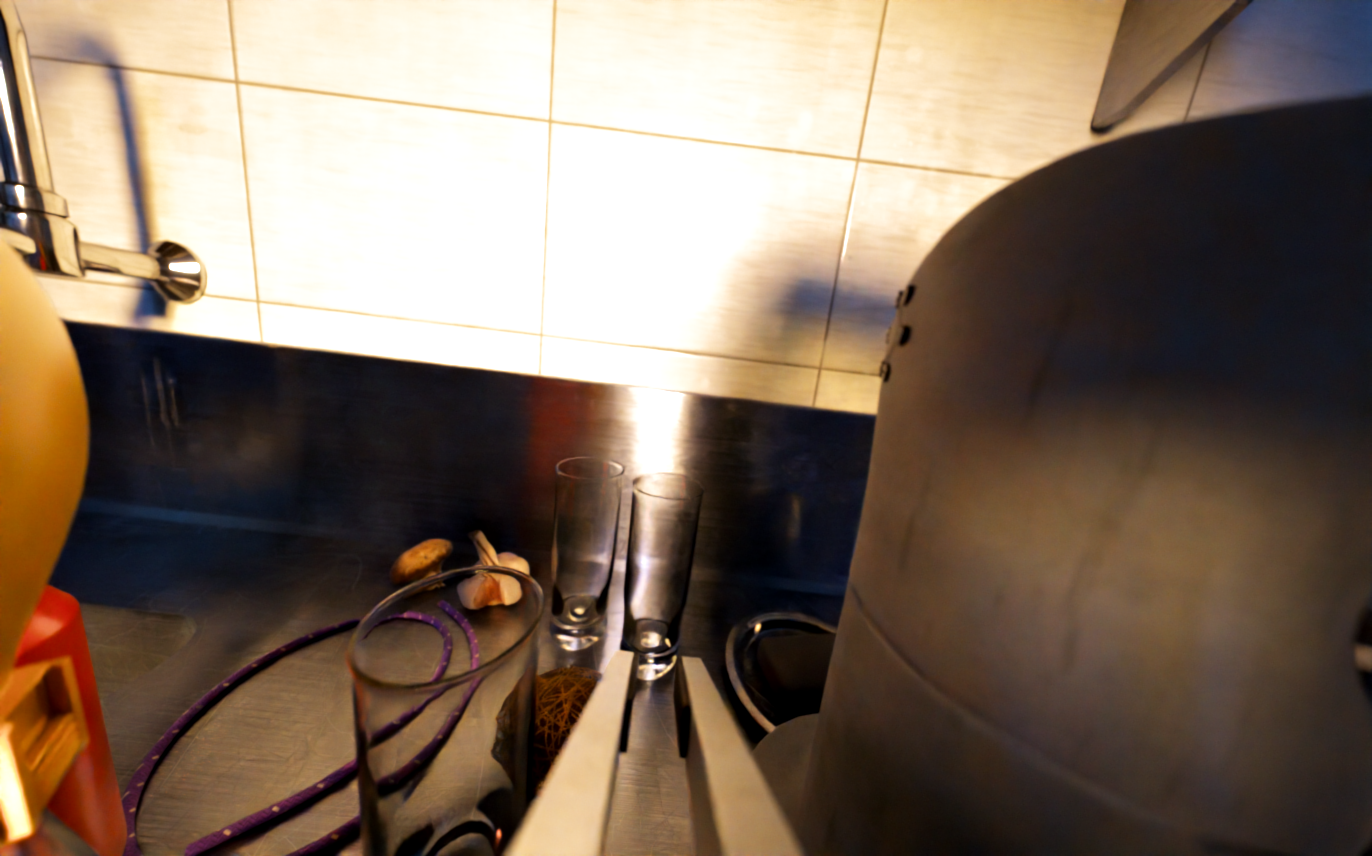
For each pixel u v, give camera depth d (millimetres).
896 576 76
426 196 340
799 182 335
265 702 207
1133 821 51
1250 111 51
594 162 334
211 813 159
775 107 324
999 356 58
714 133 328
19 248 264
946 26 312
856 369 365
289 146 334
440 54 319
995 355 59
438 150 333
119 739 182
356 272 354
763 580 378
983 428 60
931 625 68
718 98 323
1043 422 54
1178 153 51
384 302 358
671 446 356
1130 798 51
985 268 63
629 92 323
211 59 322
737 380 369
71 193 343
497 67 321
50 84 327
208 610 265
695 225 343
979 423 61
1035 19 310
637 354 365
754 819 51
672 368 367
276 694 212
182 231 348
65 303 362
